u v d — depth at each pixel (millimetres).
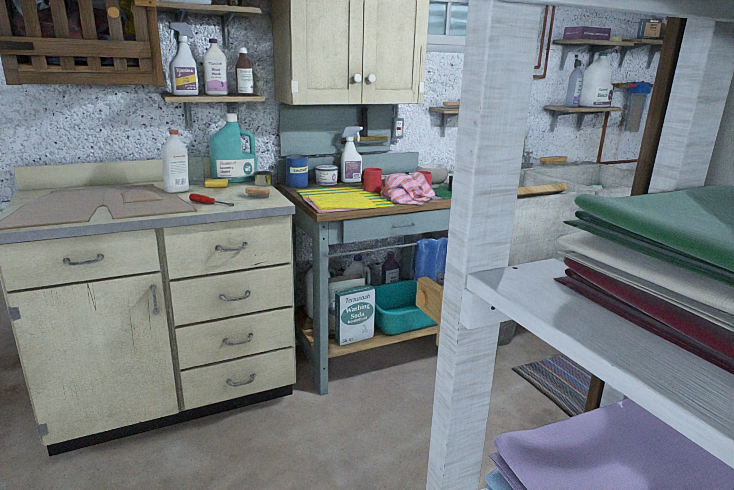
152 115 2077
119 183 2073
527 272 561
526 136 2974
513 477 610
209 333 1883
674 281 411
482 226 547
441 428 646
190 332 1849
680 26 707
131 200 1817
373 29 2070
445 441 641
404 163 2629
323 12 1970
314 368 2263
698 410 342
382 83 2173
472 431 653
